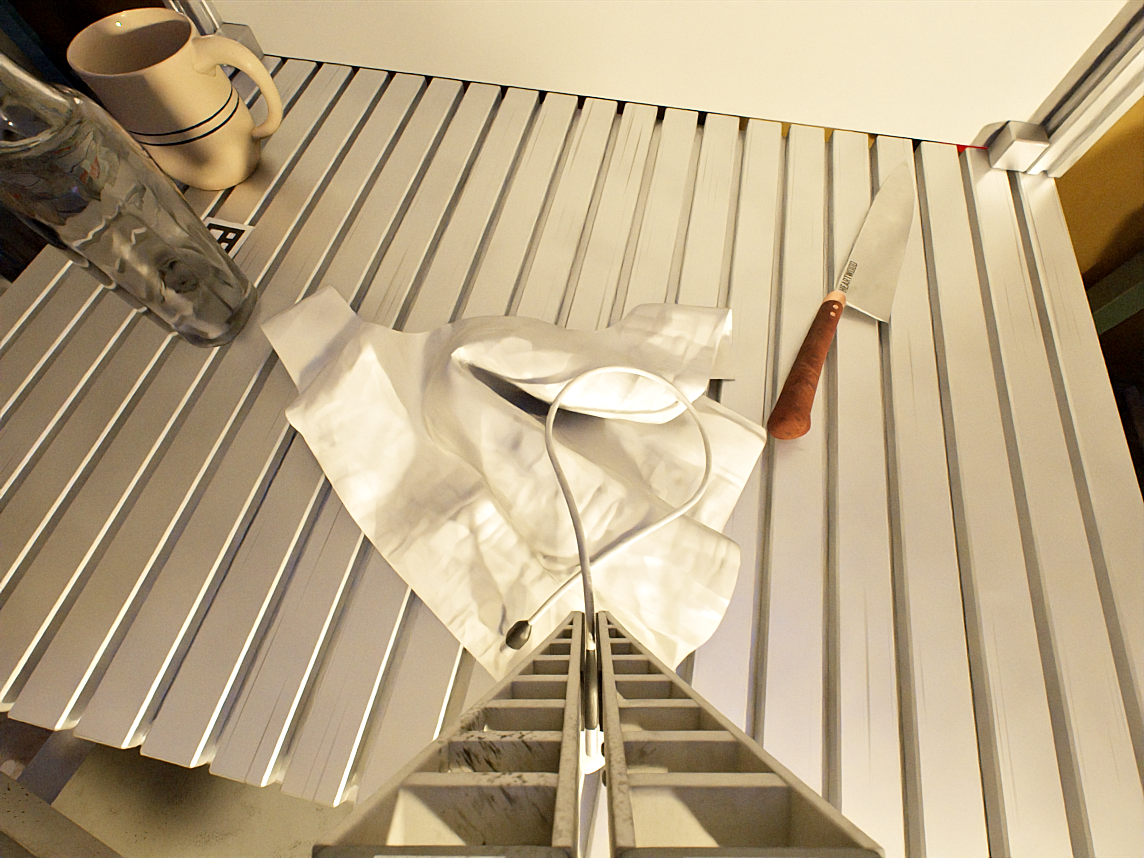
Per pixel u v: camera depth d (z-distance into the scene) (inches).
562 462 9.83
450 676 10.64
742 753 3.63
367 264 15.53
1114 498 12.25
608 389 11.62
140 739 10.48
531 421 10.09
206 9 18.70
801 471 12.58
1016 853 9.35
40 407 13.43
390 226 16.32
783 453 12.79
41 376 14.12
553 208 16.53
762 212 16.42
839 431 13.05
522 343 10.99
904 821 9.94
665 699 4.35
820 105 17.60
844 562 11.62
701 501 12.11
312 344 13.79
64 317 14.70
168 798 25.66
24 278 15.34
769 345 14.76
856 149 17.71
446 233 16.07
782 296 14.99
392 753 10.05
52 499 12.34
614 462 12.56
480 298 14.95
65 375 13.85
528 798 3.19
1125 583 11.40
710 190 16.86
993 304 14.84
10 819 10.76
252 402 13.88
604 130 18.20
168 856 24.66
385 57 19.33
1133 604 11.21
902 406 13.35
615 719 4.00
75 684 10.60
